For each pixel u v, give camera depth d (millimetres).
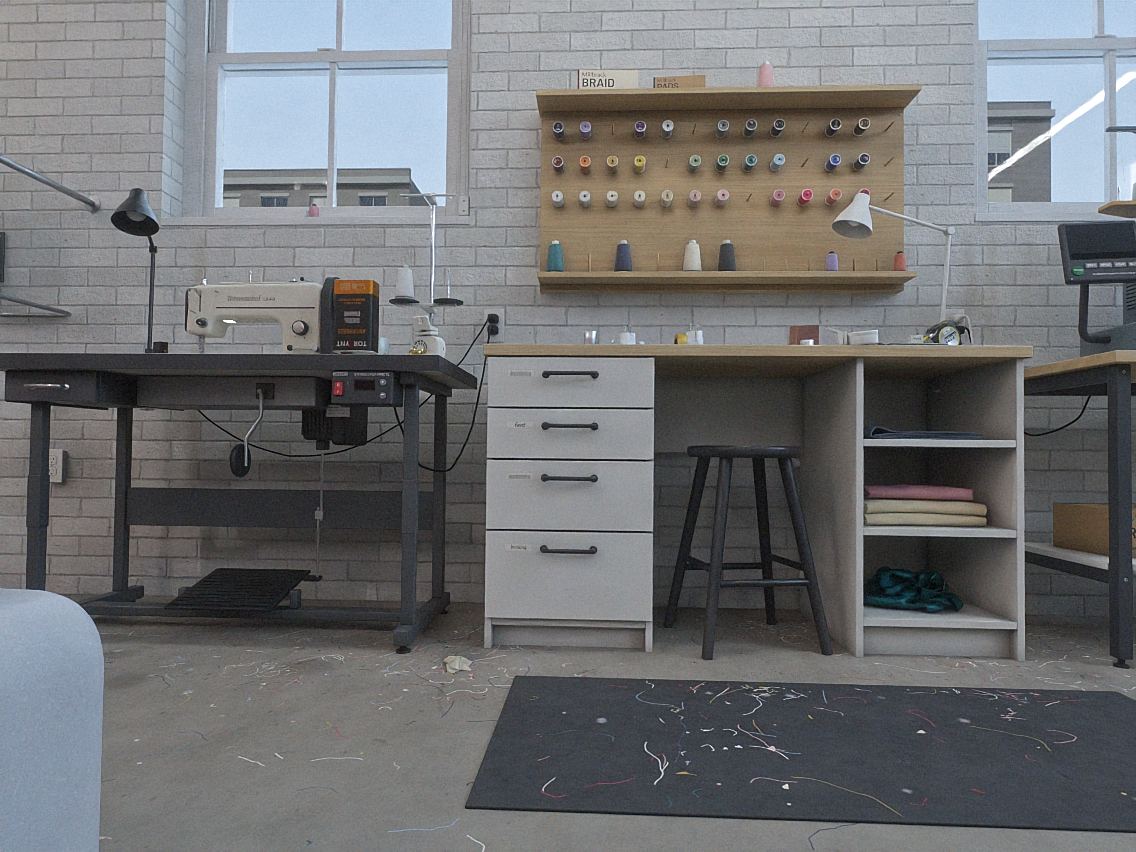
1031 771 1155
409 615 1845
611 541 1831
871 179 2338
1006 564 1848
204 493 2235
